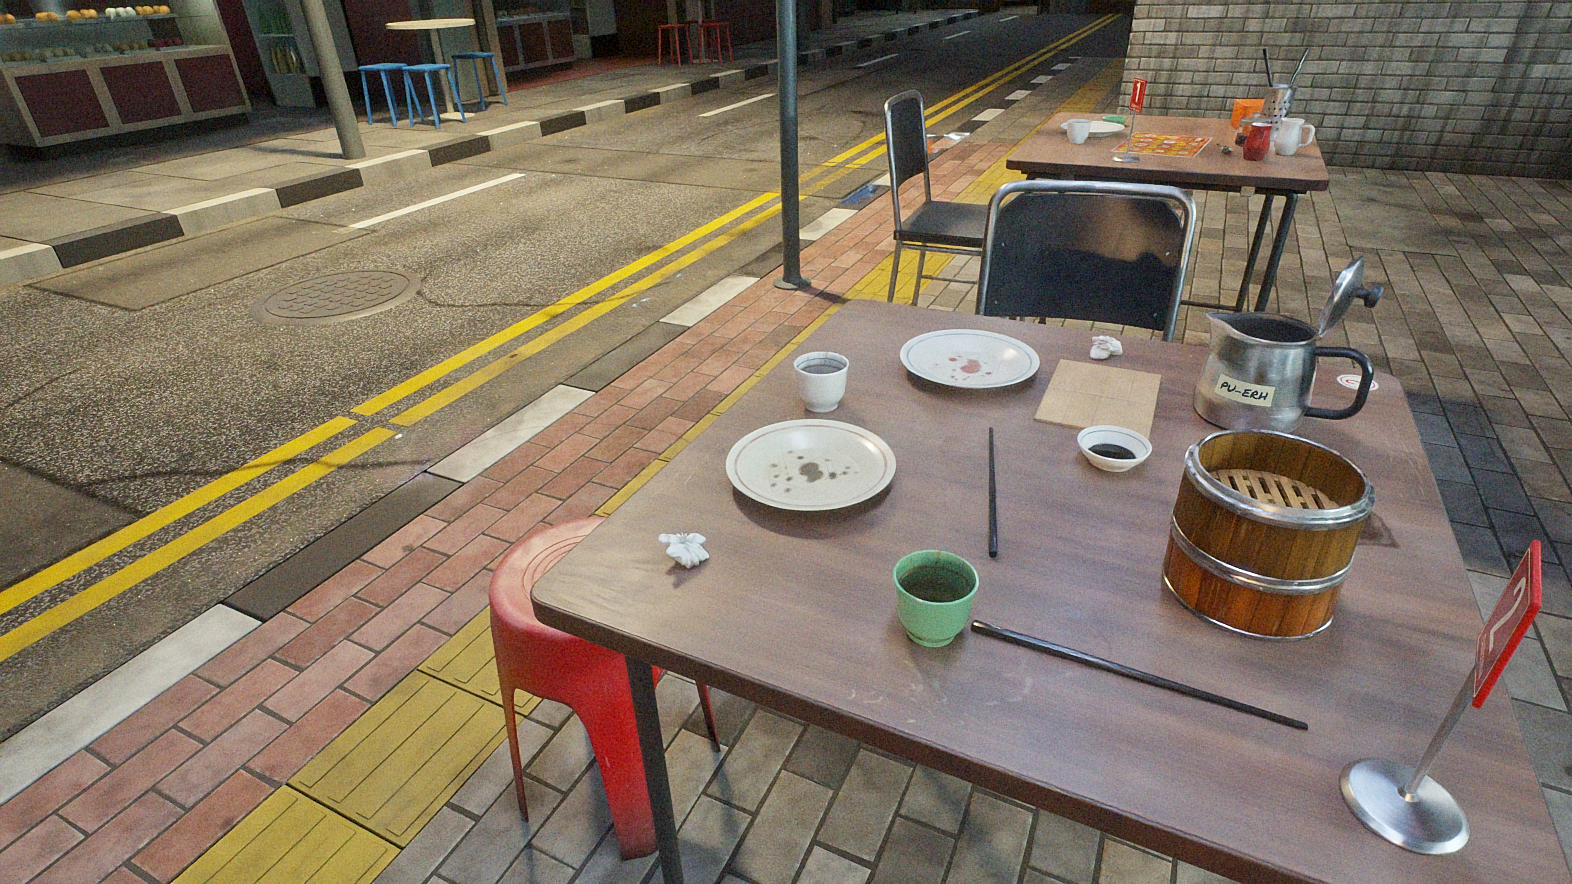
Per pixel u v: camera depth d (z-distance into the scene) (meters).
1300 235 3.967
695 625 0.680
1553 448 2.266
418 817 1.384
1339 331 2.978
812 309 3.323
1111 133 2.382
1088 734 0.574
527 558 1.248
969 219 2.685
